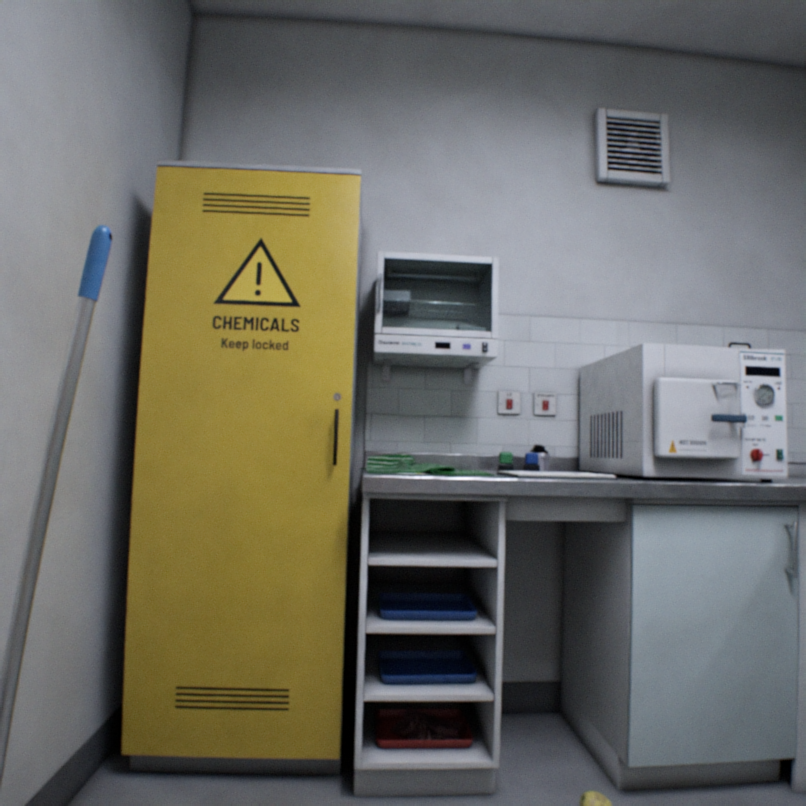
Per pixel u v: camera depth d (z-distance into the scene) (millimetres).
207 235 1637
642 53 2275
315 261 1652
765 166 2271
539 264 2172
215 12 2159
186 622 1549
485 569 1688
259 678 1550
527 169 2199
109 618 1652
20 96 1128
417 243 2147
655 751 1501
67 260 1358
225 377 1609
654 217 2219
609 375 1839
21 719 1204
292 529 1588
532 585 2074
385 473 1604
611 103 2246
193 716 1530
